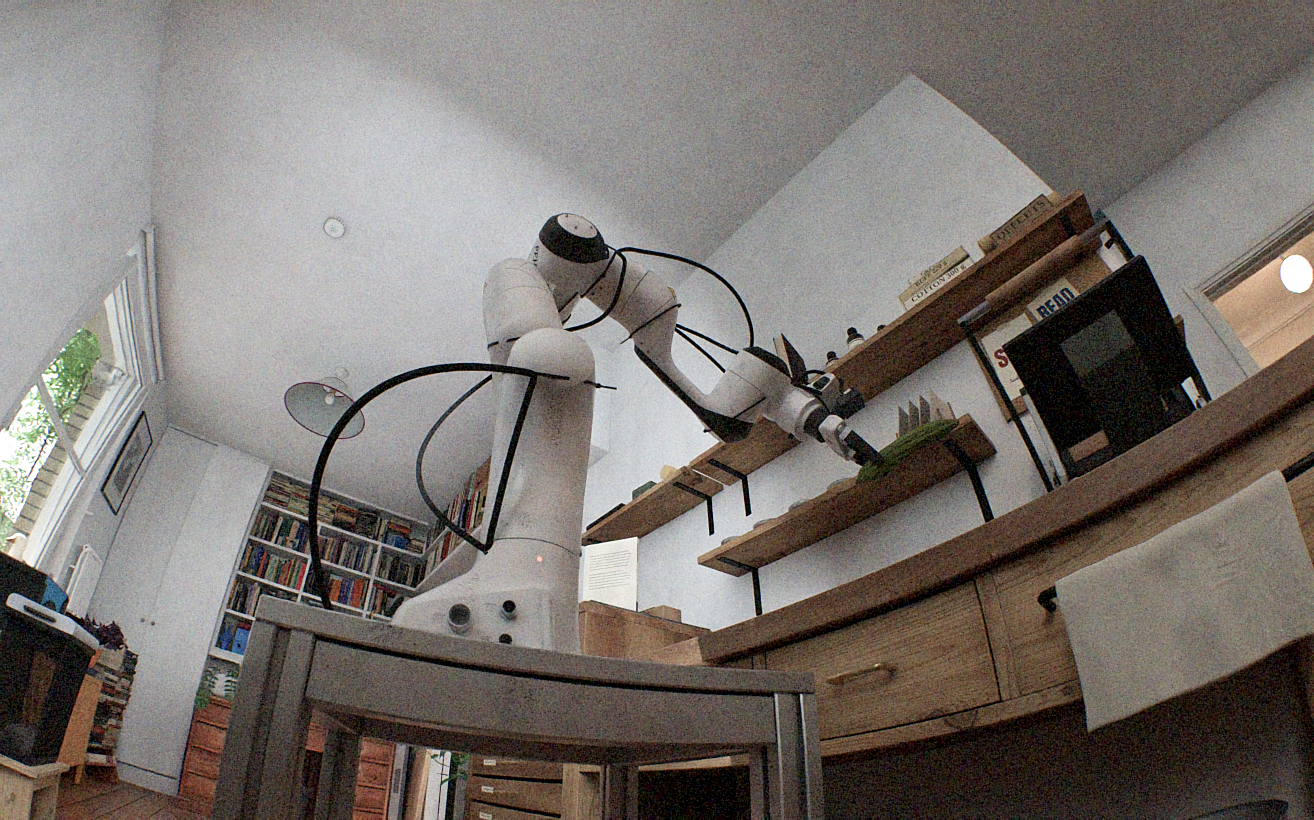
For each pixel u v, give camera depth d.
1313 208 0.752
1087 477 0.364
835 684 0.539
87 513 2.283
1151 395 0.431
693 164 1.942
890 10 1.295
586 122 1.802
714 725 0.324
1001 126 1.569
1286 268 1.306
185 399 3.194
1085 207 0.751
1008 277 0.939
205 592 3.146
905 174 1.412
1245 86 0.903
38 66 0.702
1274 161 0.893
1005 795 0.704
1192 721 0.471
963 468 1.022
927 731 0.437
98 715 1.942
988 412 1.009
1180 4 0.806
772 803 0.315
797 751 0.338
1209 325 1.247
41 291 1.278
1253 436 0.239
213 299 2.455
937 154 1.308
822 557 1.297
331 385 2.690
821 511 1.190
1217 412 0.262
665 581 1.816
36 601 1.151
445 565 3.757
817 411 0.875
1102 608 0.295
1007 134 1.591
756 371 0.870
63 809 1.160
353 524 4.229
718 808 1.146
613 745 0.317
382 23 1.405
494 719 0.280
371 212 2.113
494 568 0.479
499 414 0.574
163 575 2.988
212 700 2.558
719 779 1.190
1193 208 1.306
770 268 1.898
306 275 2.385
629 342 2.741
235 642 3.215
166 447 3.337
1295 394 0.196
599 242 0.780
